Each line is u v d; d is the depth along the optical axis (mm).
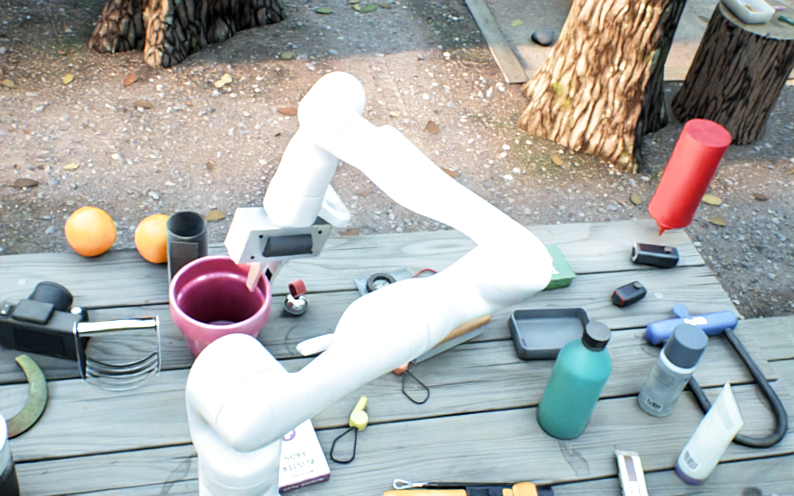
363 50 3477
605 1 2841
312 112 1065
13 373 1244
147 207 2668
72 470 1146
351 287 1448
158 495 1136
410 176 1103
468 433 1265
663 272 1570
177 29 3222
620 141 3080
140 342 1312
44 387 1219
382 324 982
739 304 2684
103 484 1137
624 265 1570
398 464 1213
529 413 1305
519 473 1227
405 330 998
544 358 1378
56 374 1252
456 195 1117
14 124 2872
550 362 1383
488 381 1339
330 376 920
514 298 1147
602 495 1218
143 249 1392
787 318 2002
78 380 1249
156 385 1259
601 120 3076
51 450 1164
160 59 3210
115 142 2875
